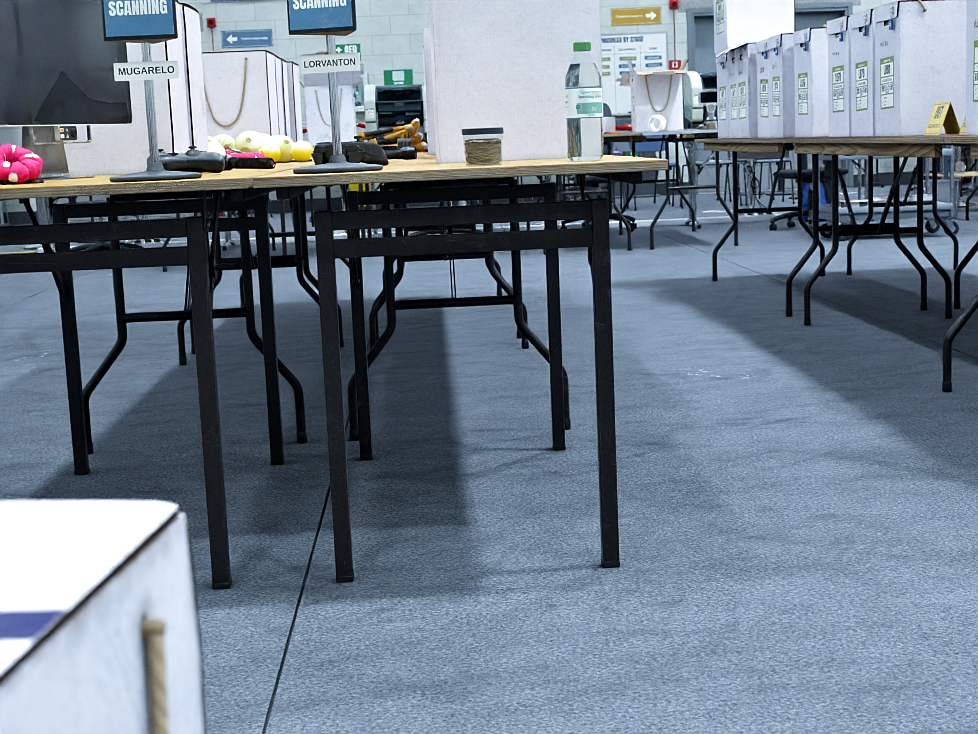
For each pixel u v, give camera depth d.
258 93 5.678
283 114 6.254
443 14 2.945
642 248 9.836
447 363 5.130
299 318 6.666
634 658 2.173
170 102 3.480
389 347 5.594
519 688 2.075
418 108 11.449
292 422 4.154
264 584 2.622
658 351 5.198
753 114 6.615
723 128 7.296
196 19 3.902
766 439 3.657
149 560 0.568
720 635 2.256
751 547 2.722
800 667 2.109
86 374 5.236
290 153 4.507
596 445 3.673
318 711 2.022
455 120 2.978
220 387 4.822
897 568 2.556
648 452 3.567
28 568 0.531
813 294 6.746
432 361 5.191
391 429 3.991
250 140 4.506
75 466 3.583
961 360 4.725
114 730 0.521
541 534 2.873
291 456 3.698
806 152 5.446
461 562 2.706
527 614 2.395
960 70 4.664
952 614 2.306
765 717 1.935
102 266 2.515
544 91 2.980
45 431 4.178
